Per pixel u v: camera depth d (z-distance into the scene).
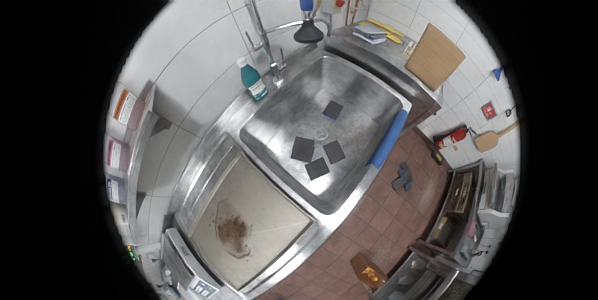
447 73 0.268
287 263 0.370
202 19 0.118
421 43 0.266
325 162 0.729
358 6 0.483
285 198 0.431
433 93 0.409
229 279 0.333
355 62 0.595
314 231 0.406
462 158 0.905
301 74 0.589
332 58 0.596
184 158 0.392
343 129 0.787
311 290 0.991
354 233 1.175
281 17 0.320
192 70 0.230
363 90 0.654
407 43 0.529
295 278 1.048
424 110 0.501
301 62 0.588
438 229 0.880
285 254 0.385
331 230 0.398
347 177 0.674
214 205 0.428
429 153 1.343
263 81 0.528
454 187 1.011
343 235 1.176
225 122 0.499
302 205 0.424
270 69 0.462
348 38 0.501
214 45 0.232
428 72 0.354
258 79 0.430
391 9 0.431
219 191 0.443
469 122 0.594
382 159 0.443
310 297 0.954
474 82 0.308
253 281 0.328
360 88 0.657
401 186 1.268
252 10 0.190
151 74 0.093
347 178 0.657
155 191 0.262
